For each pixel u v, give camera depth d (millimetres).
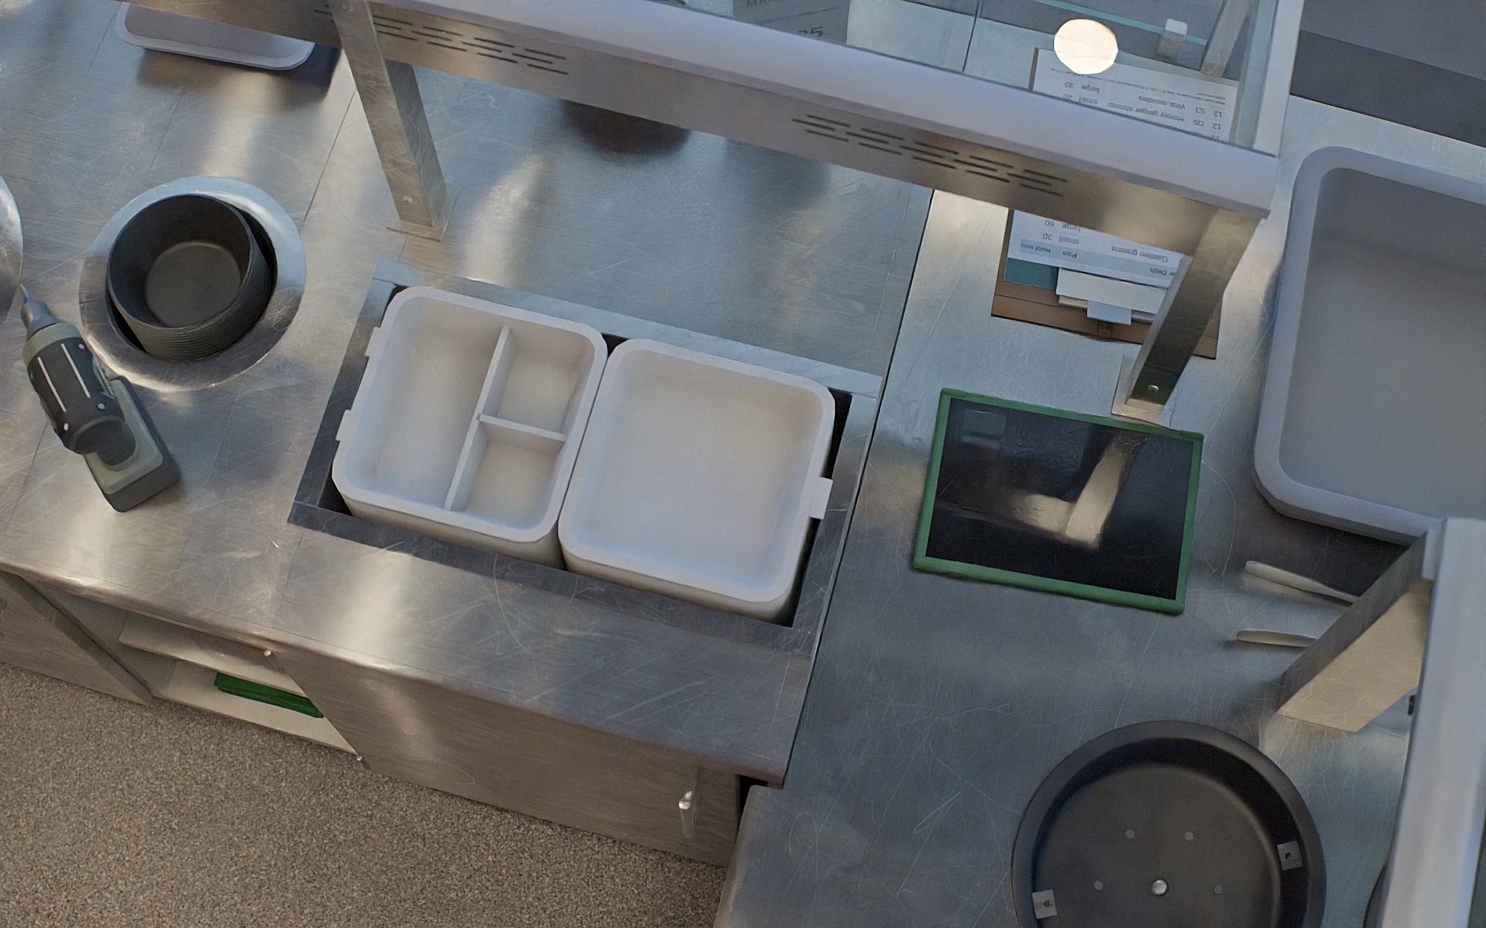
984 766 1797
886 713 1814
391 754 2333
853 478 1889
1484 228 1889
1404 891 1308
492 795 2416
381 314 1949
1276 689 1820
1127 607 1849
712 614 1843
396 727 2147
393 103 1750
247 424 1913
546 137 2022
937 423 1902
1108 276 1954
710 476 1894
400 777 2486
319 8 1626
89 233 1987
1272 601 1850
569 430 1886
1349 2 3099
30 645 2353
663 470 1895
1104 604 1850
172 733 2683
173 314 1968
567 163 2012
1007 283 1961
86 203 2000
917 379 1929
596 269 1970
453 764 2276
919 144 1572
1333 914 1746
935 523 1865
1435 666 1365
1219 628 1841
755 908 1752
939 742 1805
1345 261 1972
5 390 1927
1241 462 1899
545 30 1560
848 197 1998
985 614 1847
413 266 1967
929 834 1775
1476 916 1361
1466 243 1918
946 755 1800
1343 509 1748
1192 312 1698
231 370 1930
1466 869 1310
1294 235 1843
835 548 1865
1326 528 1875
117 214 1992
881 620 1845
